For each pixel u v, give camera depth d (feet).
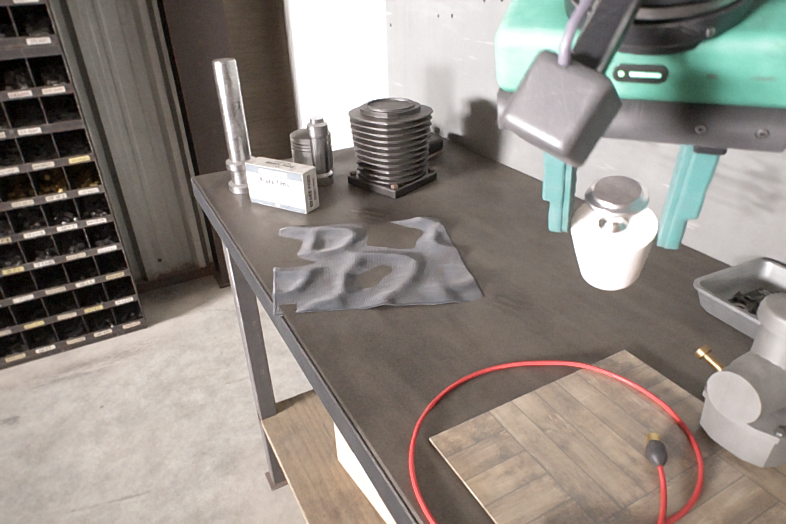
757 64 0.613
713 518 1.416
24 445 5.678
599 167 3.084
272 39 8.145
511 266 2.592
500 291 2.407
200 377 6.519
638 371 1.910
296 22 6.969
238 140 3.347
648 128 0.728
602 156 3.045
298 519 4.848
